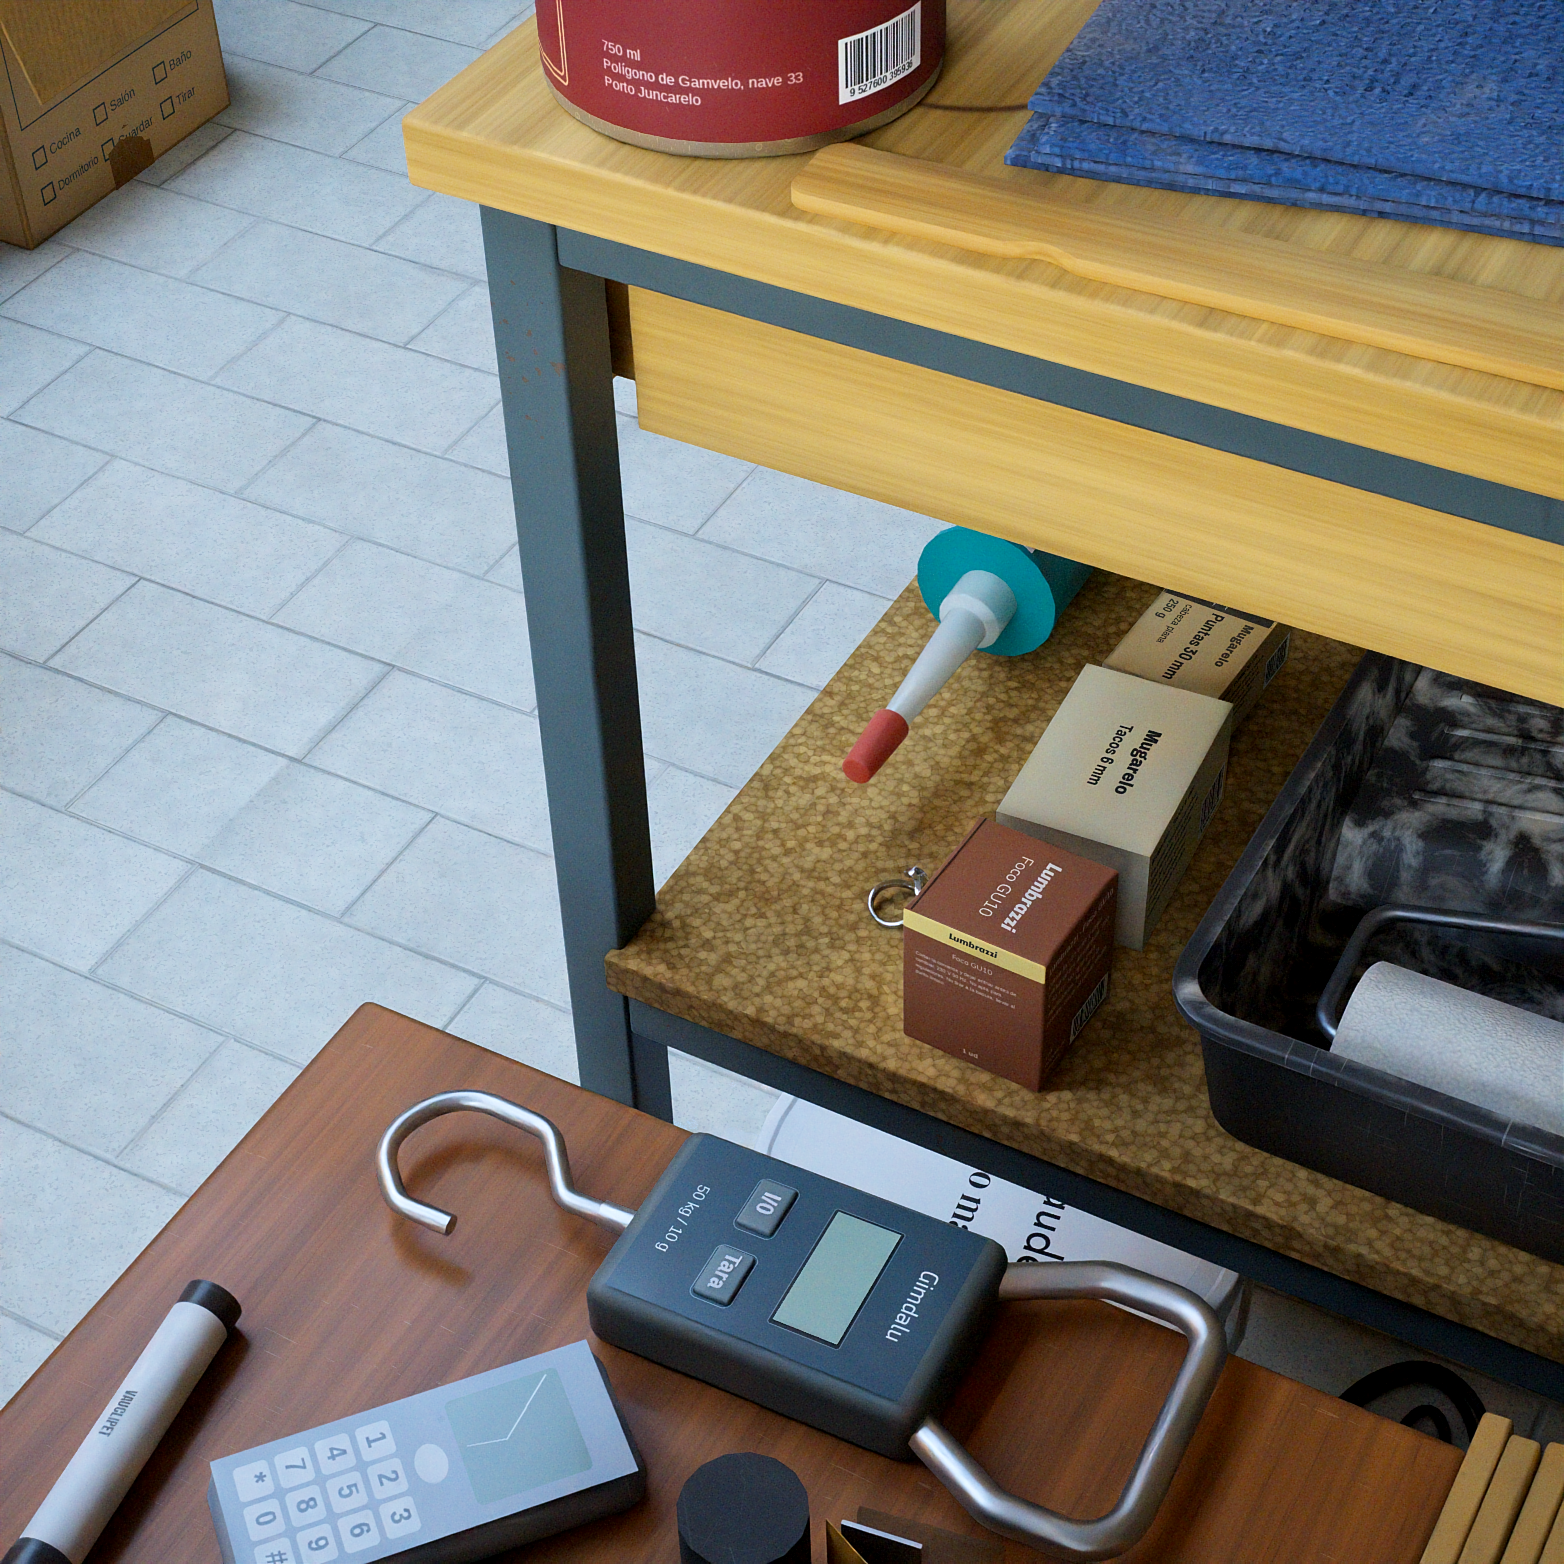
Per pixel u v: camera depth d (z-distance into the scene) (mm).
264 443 1934
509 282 791
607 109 729
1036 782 953
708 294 756
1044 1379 756
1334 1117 853
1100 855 935
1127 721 975
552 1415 731
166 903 1600
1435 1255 857
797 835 1003
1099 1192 913
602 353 817
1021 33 773
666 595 1797
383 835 1637
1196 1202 883
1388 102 718
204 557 1840
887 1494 730
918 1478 734
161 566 1834
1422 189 690
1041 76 755
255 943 1574
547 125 743
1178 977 857
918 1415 723
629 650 894
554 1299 780
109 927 1587
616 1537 723
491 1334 772
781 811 1012
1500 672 748
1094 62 737
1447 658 754
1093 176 714
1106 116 716
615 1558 719
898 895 979
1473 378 645
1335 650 1070
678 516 1859
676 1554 719
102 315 2059
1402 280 667
